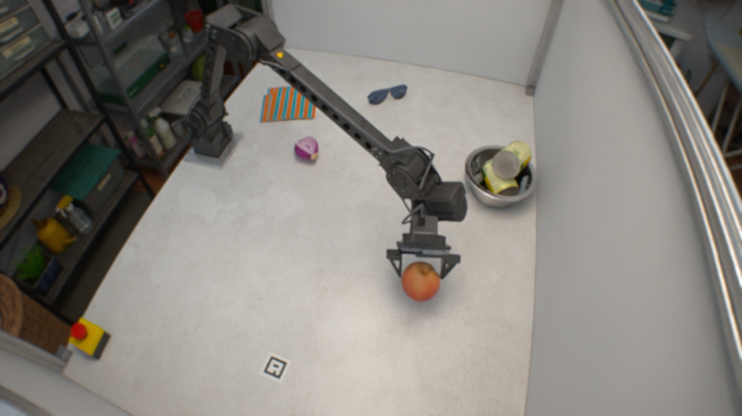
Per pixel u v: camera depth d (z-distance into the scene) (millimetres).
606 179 604
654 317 380
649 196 452
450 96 1317
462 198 713
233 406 712
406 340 808
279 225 984
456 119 1242
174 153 1916
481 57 1334
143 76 1644
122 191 1667
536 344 767
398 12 1281
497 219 1002
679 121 357
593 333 527
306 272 905
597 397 454
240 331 812
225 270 902
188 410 699
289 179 1079
